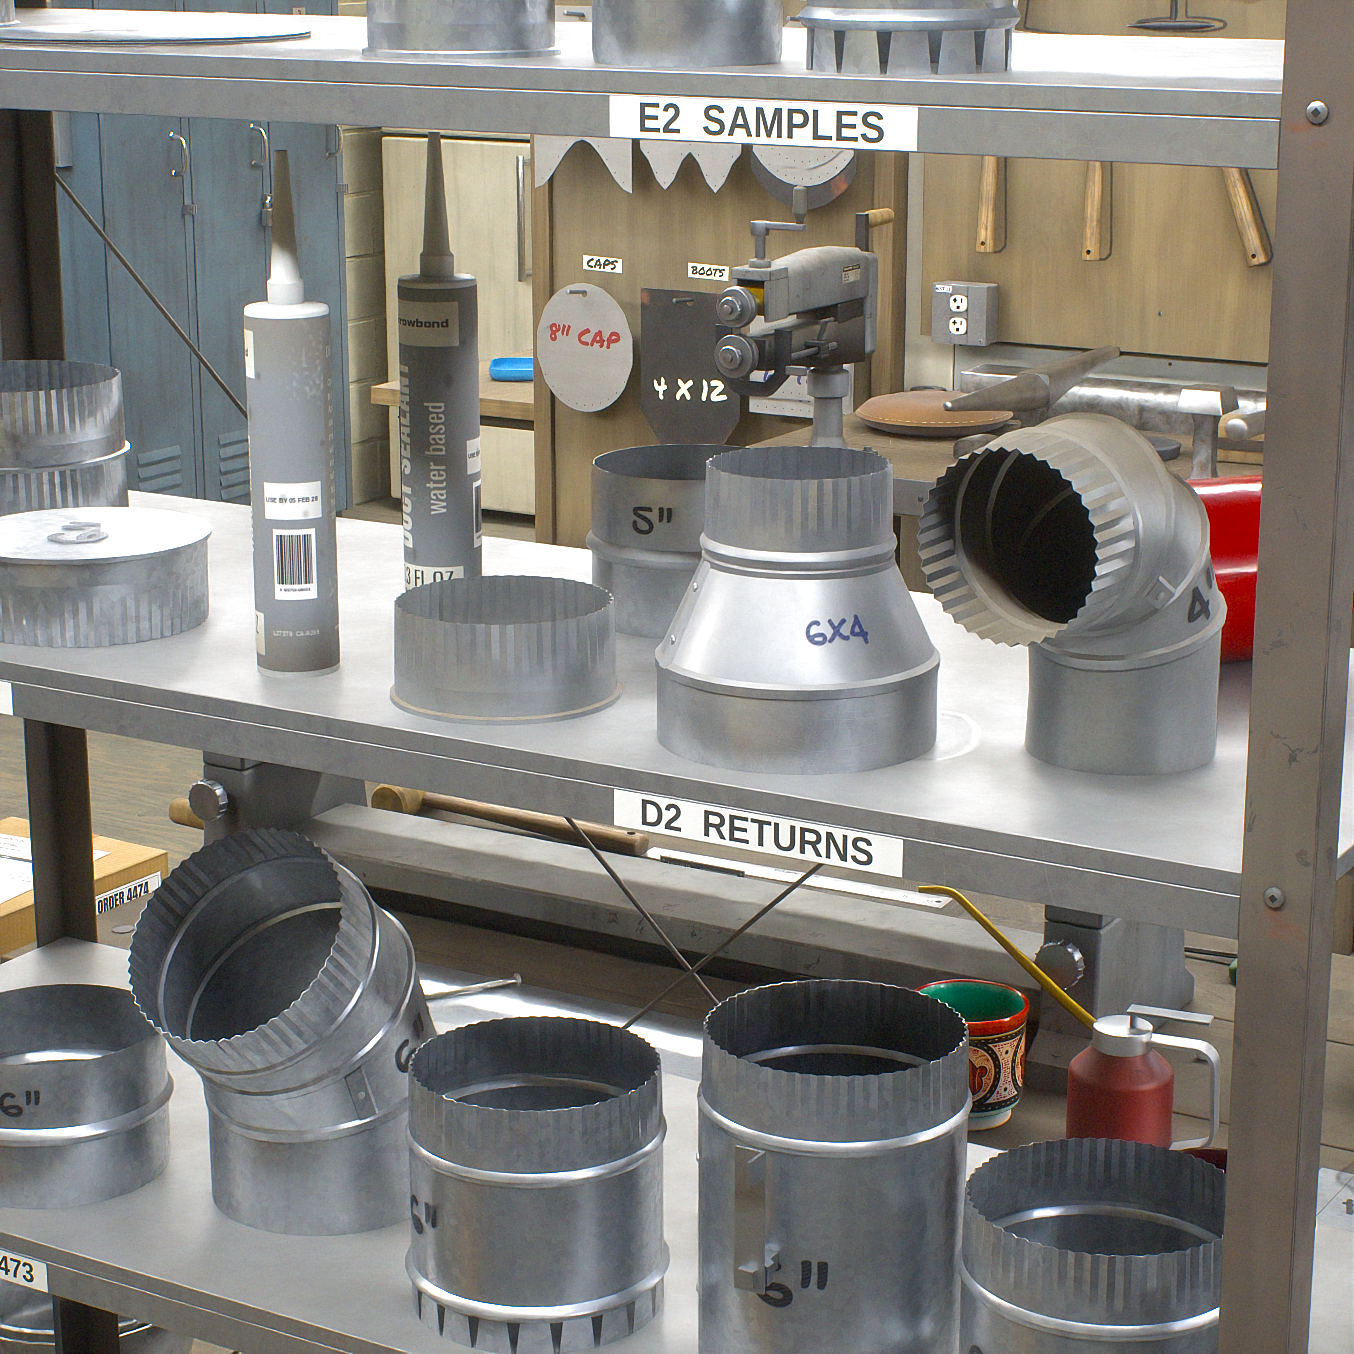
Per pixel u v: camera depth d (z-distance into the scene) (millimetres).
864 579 1554
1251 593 1706
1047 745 1564
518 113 1503
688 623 1574
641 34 1483
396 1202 1896
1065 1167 1658
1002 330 5182
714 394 5393
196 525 1881
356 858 2752
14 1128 1906
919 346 5309
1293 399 1323
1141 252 5018
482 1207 1711
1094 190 4993
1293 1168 1408
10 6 1897
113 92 1634
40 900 2392
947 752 1585
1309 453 1325
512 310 8233
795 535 1539
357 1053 1842
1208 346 4994
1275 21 4812
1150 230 5001
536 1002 2551
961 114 1378
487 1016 2519
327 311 1700
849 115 1407
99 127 6891
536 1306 1721
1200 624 1533
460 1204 1718
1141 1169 1652
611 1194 1720
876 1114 1616
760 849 1527
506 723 1637
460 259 8284
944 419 4799
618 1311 1742
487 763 1606
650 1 1477
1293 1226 1416
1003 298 5167
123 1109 1928
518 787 1599
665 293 5399
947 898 2811
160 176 7070
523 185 8061
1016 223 5123
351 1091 1851
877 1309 1647
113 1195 1937
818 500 1535
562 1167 1701
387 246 8402
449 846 2776
